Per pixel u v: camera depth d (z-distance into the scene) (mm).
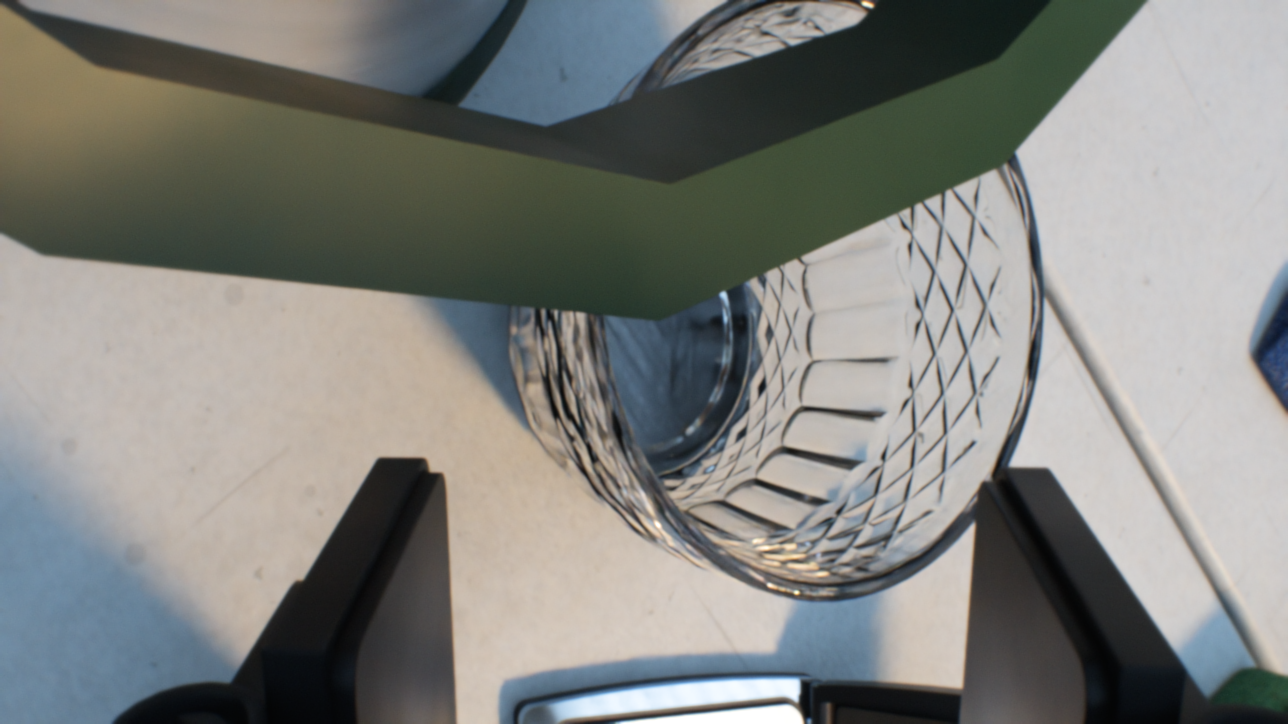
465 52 226
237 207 53
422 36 176
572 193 64
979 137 84
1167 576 333
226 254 54
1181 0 339
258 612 249
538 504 270
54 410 236
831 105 77
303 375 253
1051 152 322
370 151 56
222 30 144
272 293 251
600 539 275
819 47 88
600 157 70
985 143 84
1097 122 328
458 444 264
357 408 257
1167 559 333
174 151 51
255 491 249
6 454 233
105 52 52
